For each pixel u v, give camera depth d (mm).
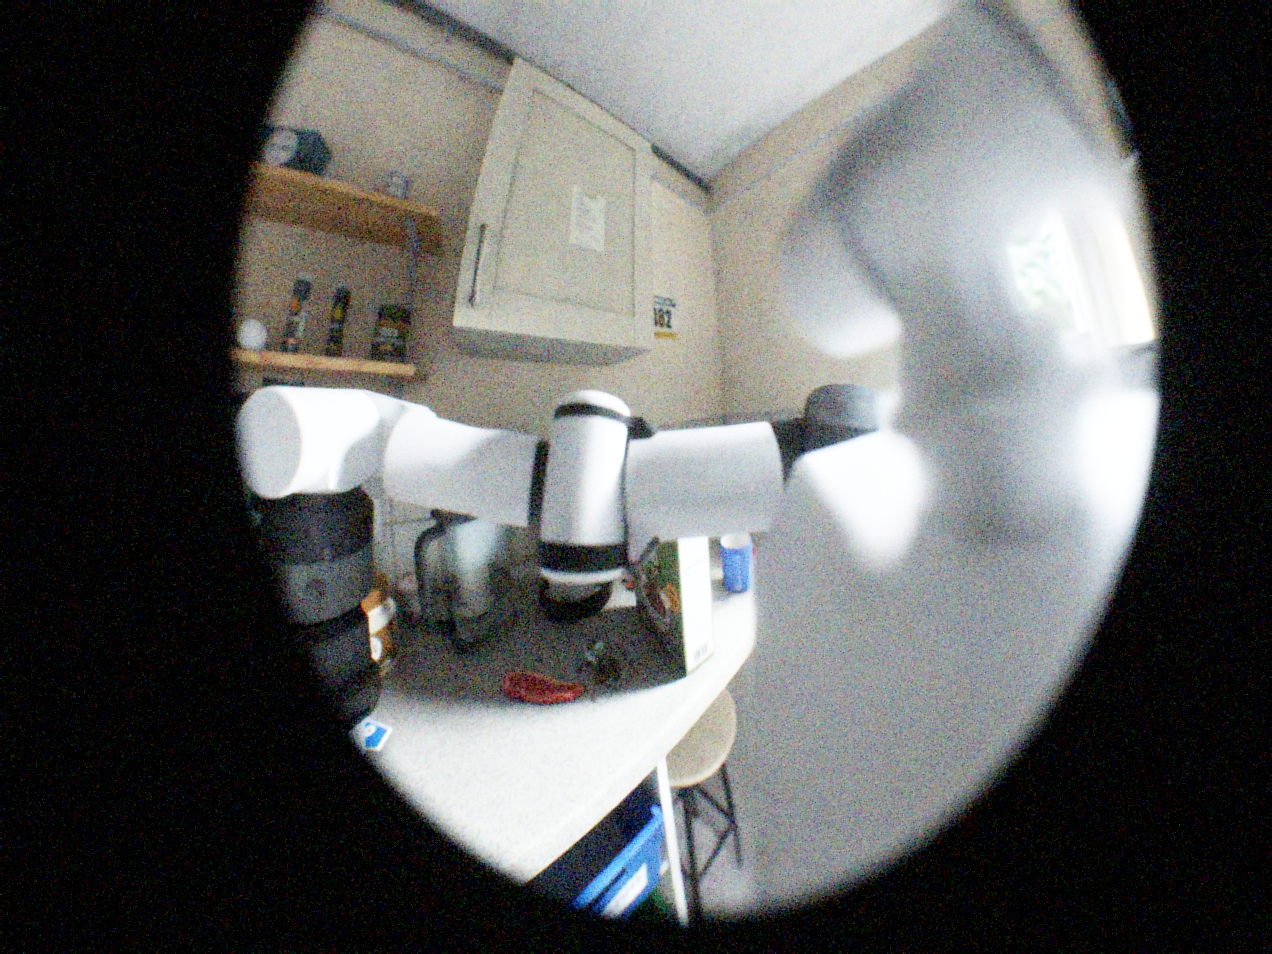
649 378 1074
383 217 379
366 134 408
